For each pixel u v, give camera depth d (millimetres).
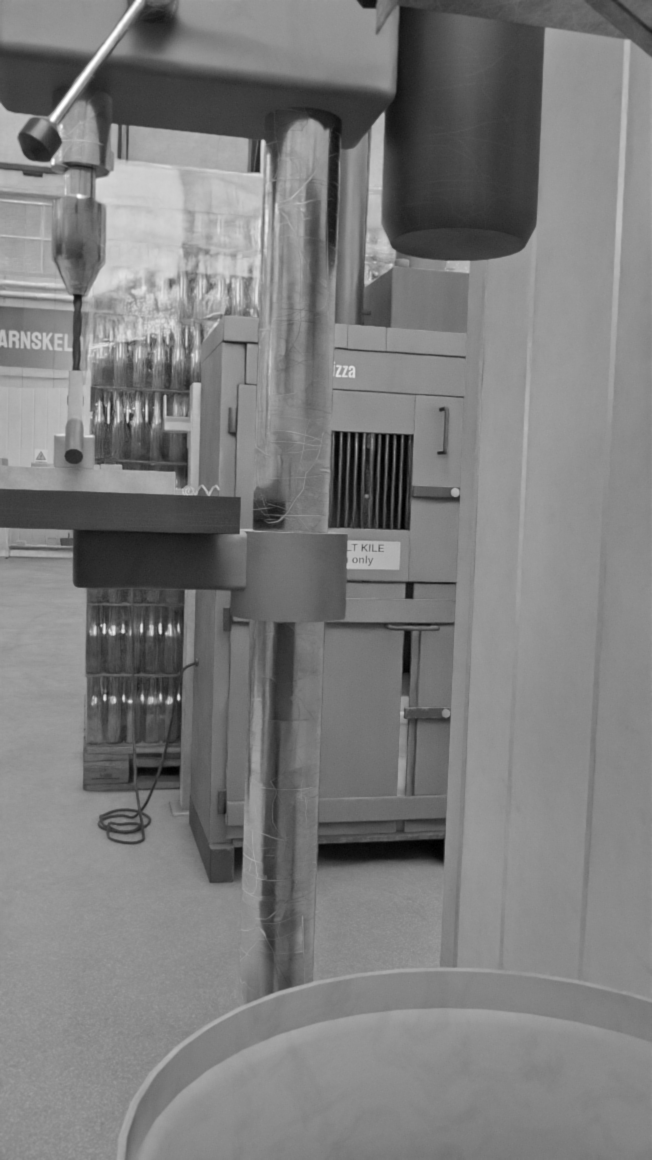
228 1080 668
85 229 933
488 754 1319
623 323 1017
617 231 1025
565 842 1109
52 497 821
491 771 1309
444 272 2831
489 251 1052
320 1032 728
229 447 2646
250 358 2630
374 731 2773
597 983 1035
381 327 2691
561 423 1136
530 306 1222
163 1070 616
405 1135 750
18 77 907
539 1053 745
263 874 1007
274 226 971
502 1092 751
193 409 3193
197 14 891
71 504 824
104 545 950
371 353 2698
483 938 1324
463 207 960
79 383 905
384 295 2863
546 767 1157
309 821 1014
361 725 2764
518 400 1248
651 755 947
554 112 1164
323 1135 728
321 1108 726
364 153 2847
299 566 966
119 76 899
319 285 973
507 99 959
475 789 1360
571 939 1091
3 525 814
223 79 905
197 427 3200
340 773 2761
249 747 1014
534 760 1188
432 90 960
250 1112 687
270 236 974
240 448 2627
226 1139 668
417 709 2762
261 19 903
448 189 960
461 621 1406
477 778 1354
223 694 2689
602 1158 729
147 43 883
